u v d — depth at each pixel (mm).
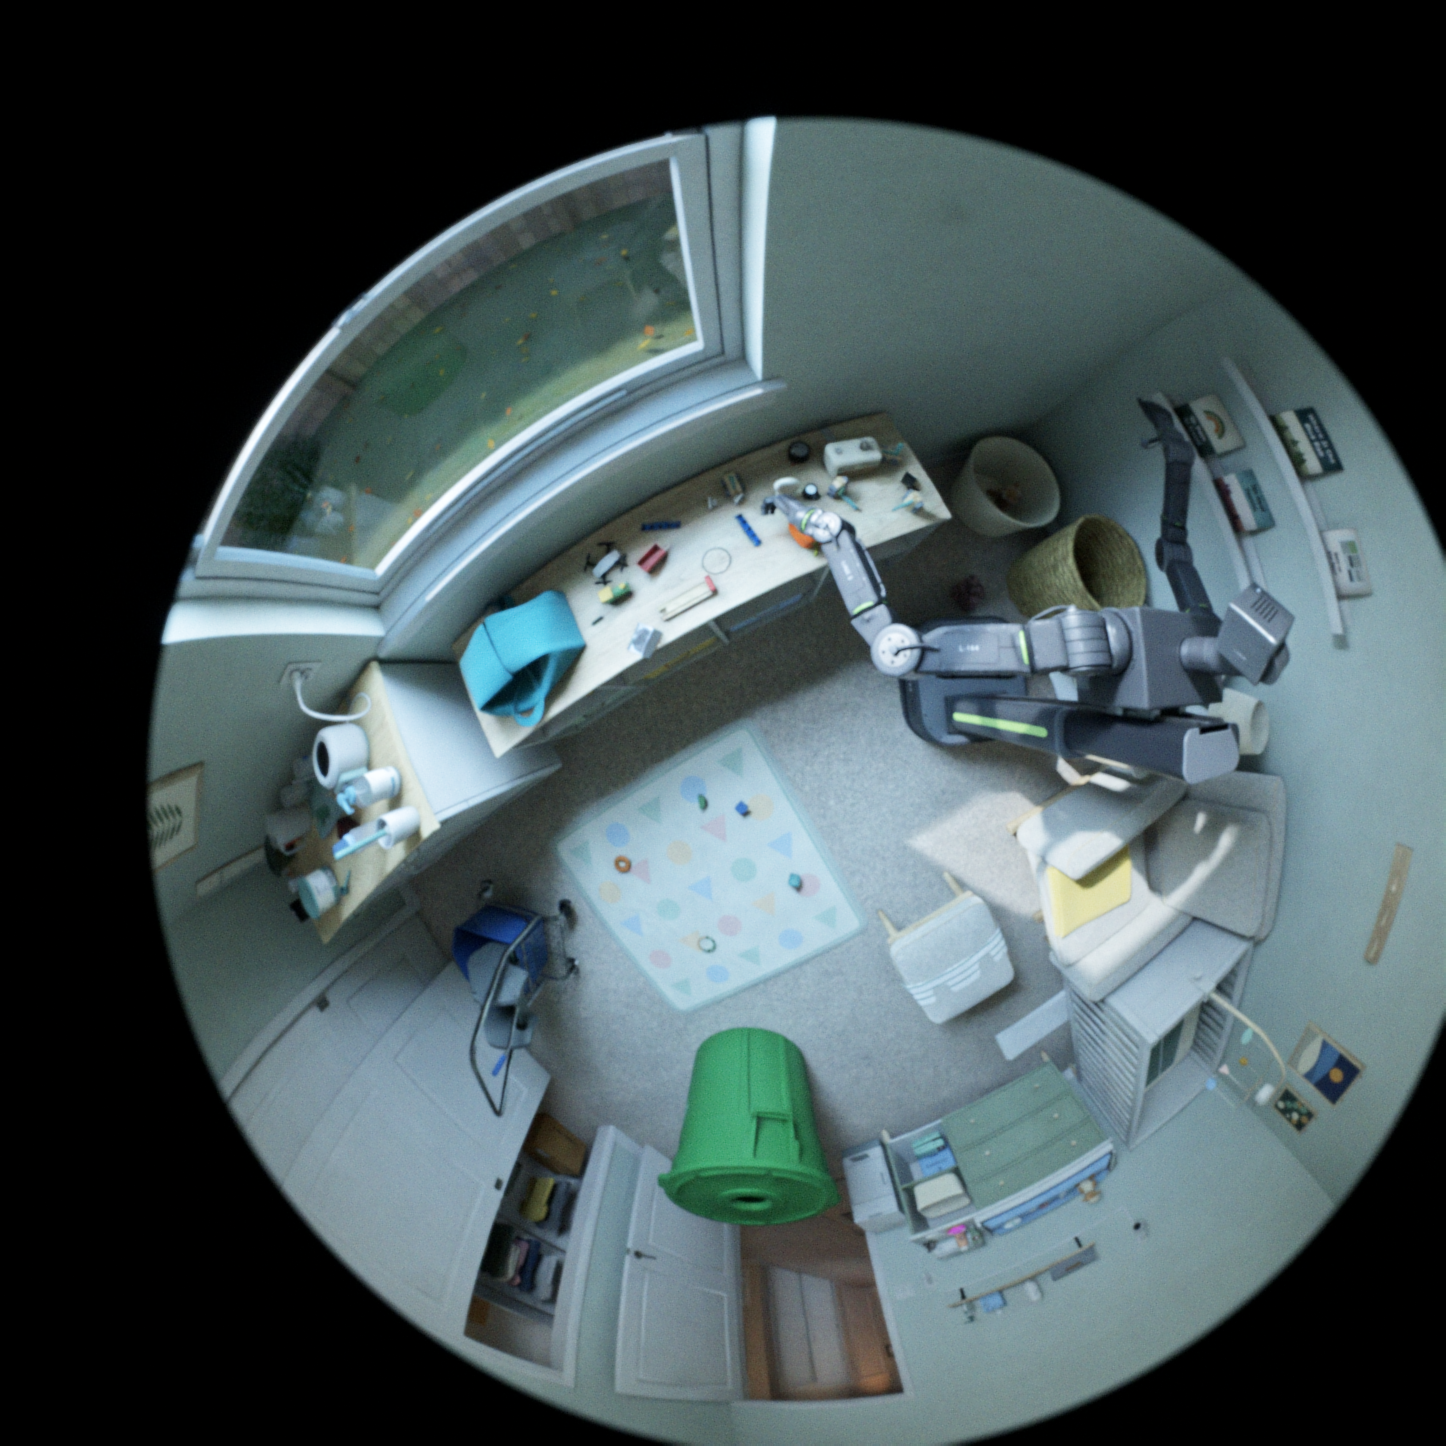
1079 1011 1818
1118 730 663
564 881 1689
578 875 1682
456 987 1622
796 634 1585
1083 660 551
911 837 1804
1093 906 1457
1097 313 391
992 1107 2036
